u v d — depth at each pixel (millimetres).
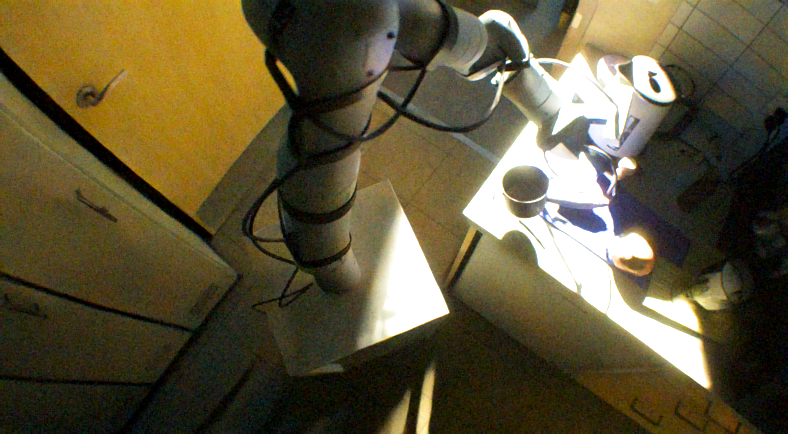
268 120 1703
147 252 1026
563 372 1573
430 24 377
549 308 1048
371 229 960
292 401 1544
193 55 1128
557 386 1558
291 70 265
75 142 880
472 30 420
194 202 1527
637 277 774
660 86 674
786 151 653
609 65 880
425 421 1521
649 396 1051
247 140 1644
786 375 657
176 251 1145
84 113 871
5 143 496
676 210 828
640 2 787
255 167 1805
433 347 1621
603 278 779
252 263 933
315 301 904
